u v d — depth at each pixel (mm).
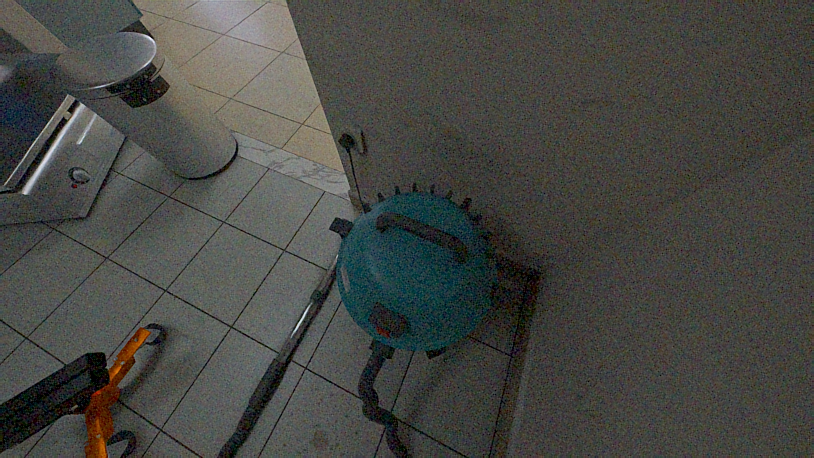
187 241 989
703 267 366
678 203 448
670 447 320
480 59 385
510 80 392
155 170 1140
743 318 299
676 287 393
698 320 345
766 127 313
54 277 922
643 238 497
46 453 704
